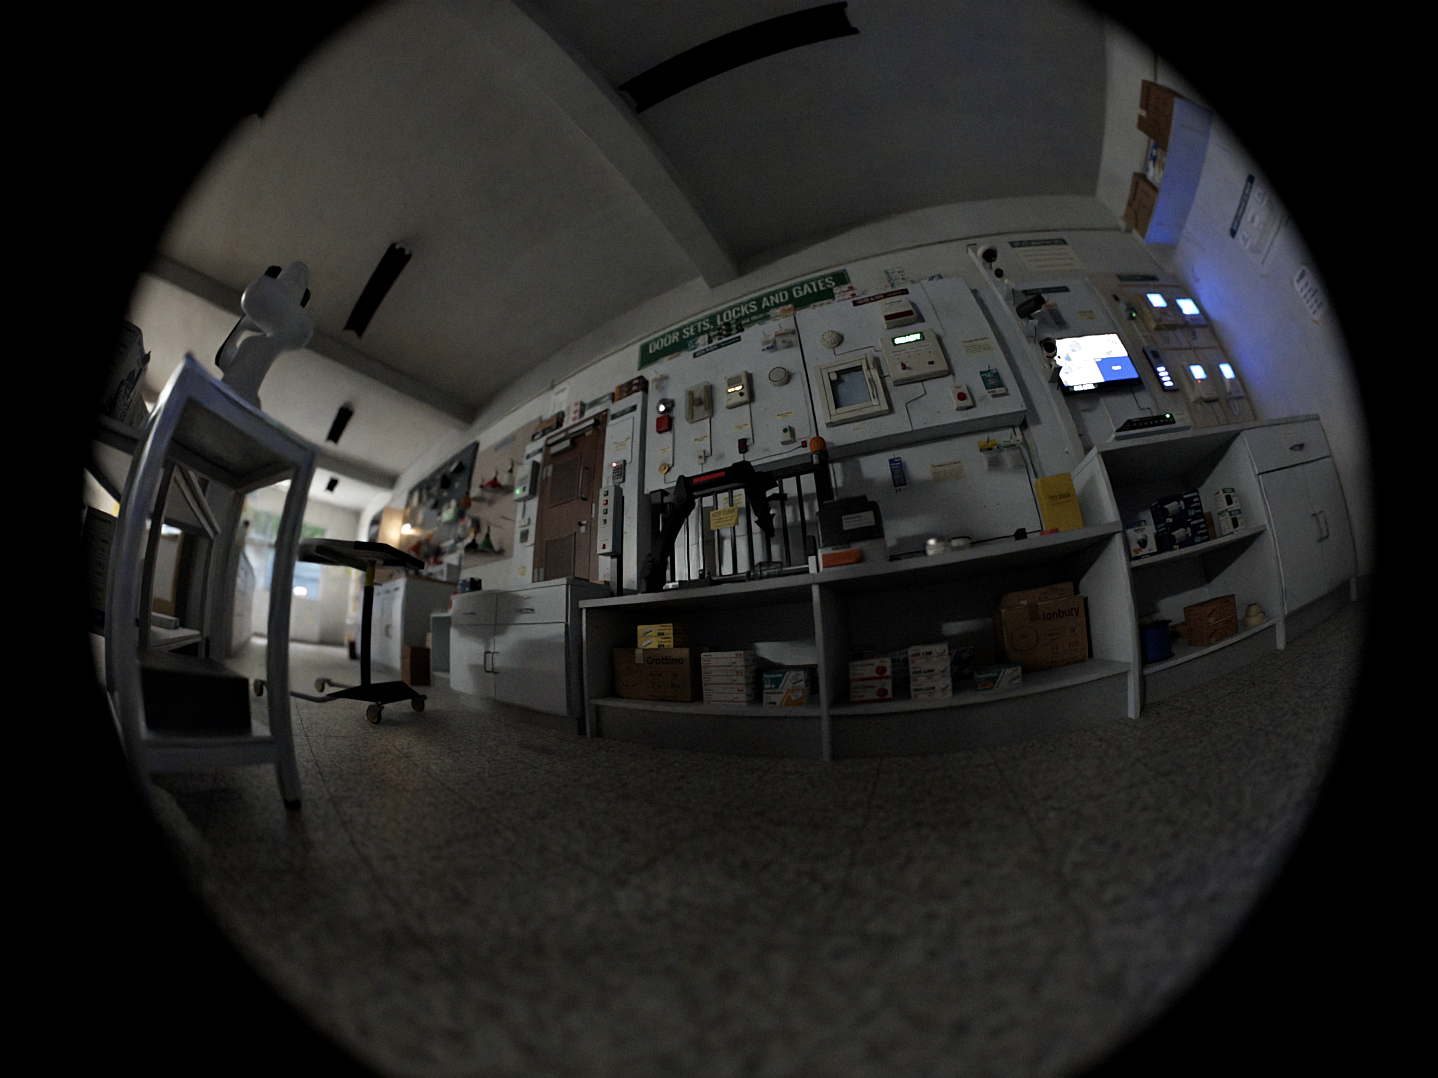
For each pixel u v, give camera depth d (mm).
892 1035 118
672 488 1945
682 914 346
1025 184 1363
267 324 367
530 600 1555
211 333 1017
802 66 951
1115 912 137
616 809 692
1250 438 480
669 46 824
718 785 853
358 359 2328
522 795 705
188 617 848
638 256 2228
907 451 1562
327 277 1461
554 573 2153
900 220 1839
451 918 242
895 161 1478
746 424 1808
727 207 1898
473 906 282
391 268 1676
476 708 1702
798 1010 173
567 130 1220
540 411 2941
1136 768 389
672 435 1986
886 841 488
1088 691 711
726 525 1610
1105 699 678
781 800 733
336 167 747
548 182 1527
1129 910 125
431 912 238
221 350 405
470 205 1504
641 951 266
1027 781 547
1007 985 127
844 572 1045
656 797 773
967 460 1435
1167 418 803
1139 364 1067
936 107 1049
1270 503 417
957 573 1146
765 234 2117
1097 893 182
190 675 174
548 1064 82
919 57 763
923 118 1145
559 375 2946
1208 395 799
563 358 2994
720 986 214
